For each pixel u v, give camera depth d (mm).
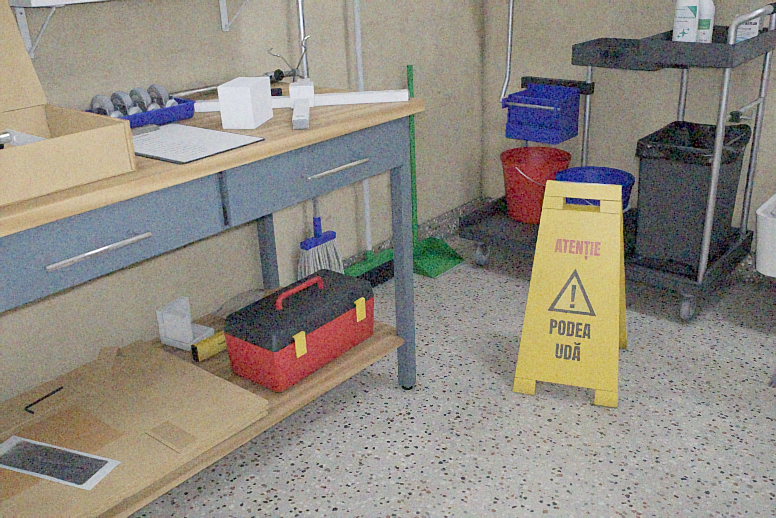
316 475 1949
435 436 2083
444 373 2381
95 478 1635
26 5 1634
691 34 2507
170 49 2160
